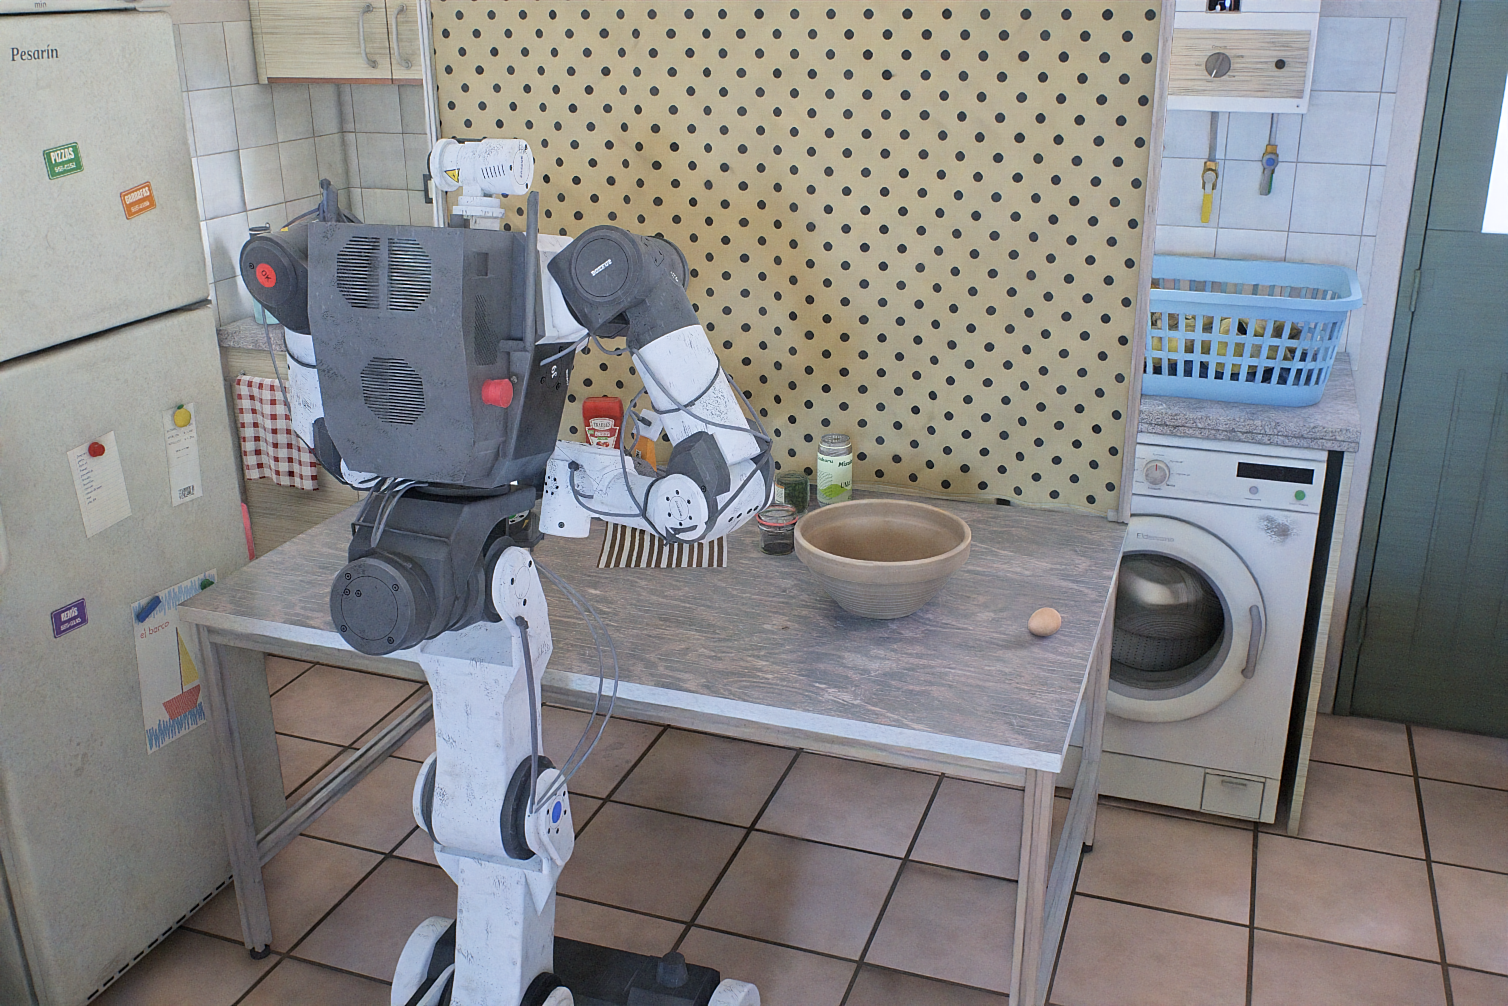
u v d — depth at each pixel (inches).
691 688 79.11
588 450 68.56
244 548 101.77
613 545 99.06
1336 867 109.41
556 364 66.24
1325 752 125.75
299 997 96.37
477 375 60.94
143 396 90.59
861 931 102.78
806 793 120.39
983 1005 95.15
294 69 132.58
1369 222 116.79
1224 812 115.11
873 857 111.48
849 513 92.94
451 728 71.92
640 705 80.60
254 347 132.11
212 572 98.75
